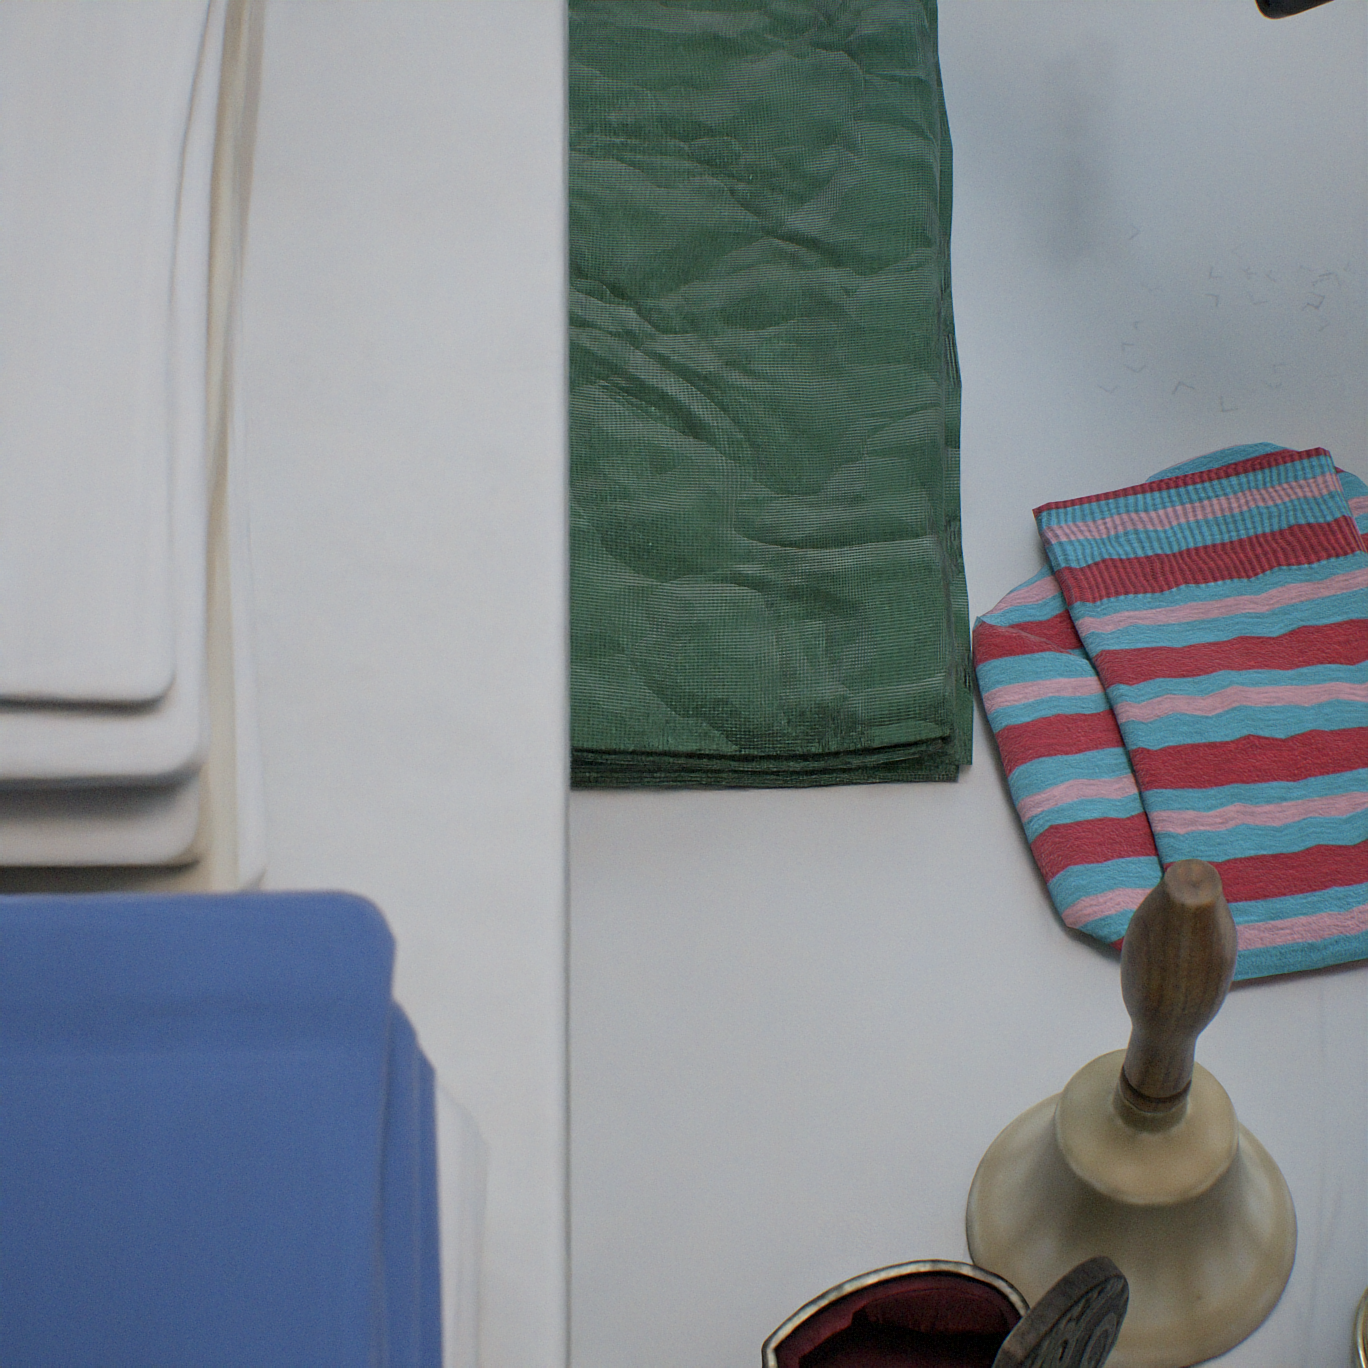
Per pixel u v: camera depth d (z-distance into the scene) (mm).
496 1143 547
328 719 591
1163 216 1205
